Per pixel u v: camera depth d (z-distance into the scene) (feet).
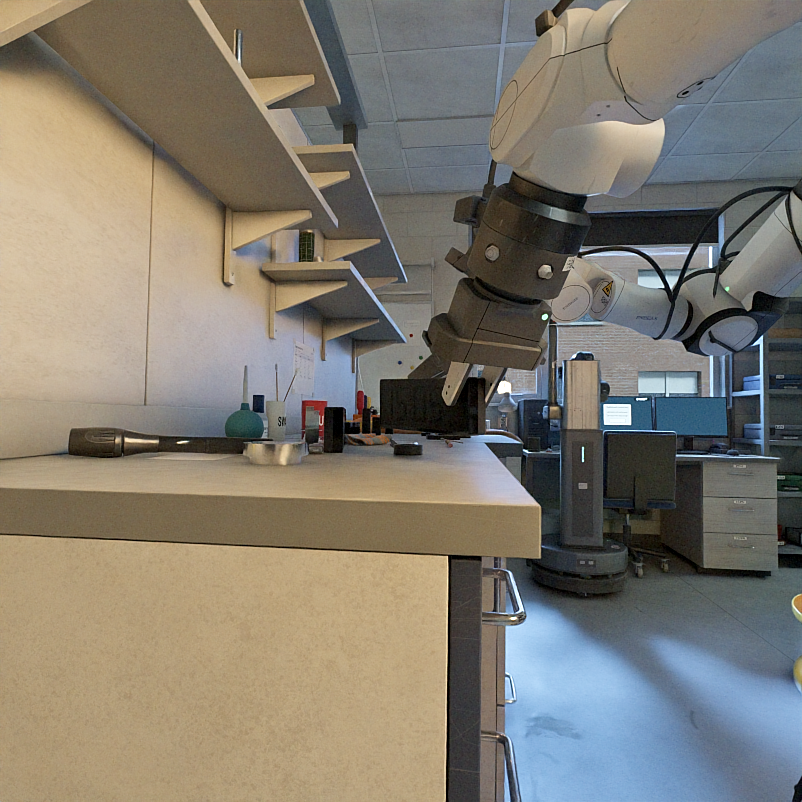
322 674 0.982
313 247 4.701
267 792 0.986
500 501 0.979
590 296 2.334
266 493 1.036
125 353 2.429
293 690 0.987
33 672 1.055
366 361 13.978
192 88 2.121
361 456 2.076
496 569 1.786
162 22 1.767
